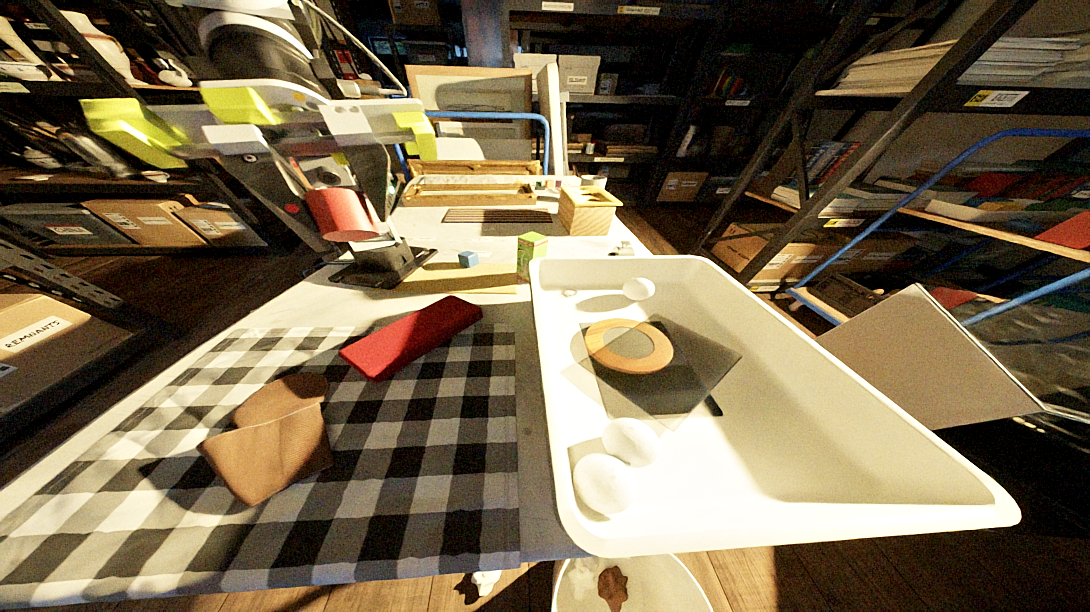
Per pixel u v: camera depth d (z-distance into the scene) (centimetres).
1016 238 77.3
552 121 115.0
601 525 15.8
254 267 175.3
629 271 41.0
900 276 126.5
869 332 78.0
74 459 23.8
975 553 67.6
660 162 252.7
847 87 106.6
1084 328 58.1
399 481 22.9
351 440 25.6
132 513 20.8
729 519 15.6
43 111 261.9
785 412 24.9
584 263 39.4
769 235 142.4
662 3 172.7
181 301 144.5
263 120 14.9
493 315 41.3
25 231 193.4
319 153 18.3
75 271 166.9
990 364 50.3
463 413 28.0
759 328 30.2
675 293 40.6
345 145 16.7
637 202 286.5
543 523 20.8
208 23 14.6
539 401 29.4
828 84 249.1
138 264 175.4
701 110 393.8
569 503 14.9
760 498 19.2
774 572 64.0
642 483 19.9
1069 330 57.4
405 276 48.6
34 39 264.2
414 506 21.5
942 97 81.8
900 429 19.4
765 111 315.5
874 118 225.3
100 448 24.6
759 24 199.1
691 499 19.1
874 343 74.7
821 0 260.1
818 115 266.2
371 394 29.7
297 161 21.6
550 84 104.7
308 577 18.4
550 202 90.5
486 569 19.1
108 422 26.6
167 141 14.5
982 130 173.8
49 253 175.3
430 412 28.1
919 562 66.0
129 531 19.9
